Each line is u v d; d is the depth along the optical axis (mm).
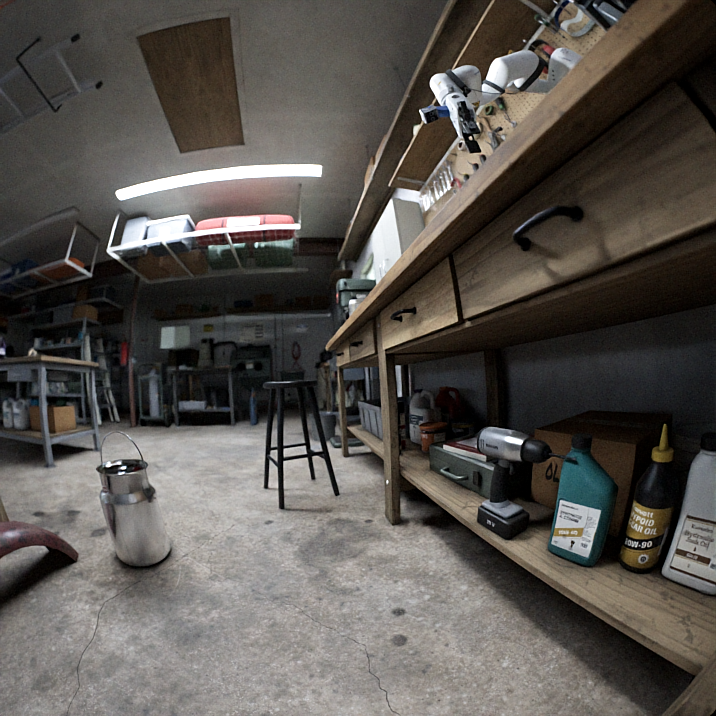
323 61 1126
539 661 191
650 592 104
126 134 1293
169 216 2757
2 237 1450
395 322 850
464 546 707
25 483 723
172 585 495
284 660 310
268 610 475
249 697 199
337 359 2048
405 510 1062
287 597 536
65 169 1263
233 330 6104
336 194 2931
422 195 1664
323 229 3773
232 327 6105
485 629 335
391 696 213
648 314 338
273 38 872
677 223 88
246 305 5945
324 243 4080
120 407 5261
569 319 420
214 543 782
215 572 609
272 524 982
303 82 1312
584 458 300
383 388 1031
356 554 760
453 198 370
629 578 152
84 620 228
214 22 633
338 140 2024
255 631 391
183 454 2027
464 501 626
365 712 181
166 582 500
